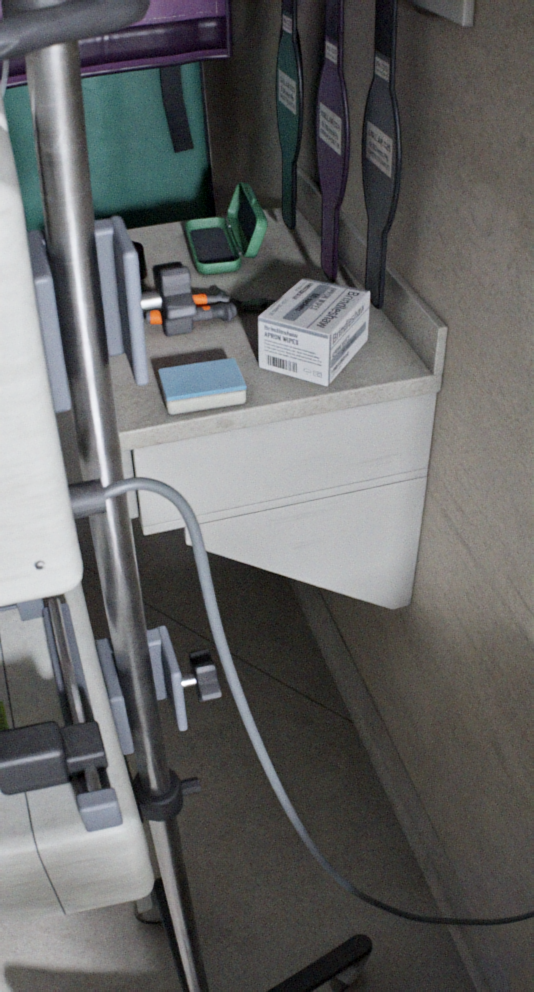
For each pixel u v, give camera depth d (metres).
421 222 1.168
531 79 0.843
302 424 1.204
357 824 1.702
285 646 2.037
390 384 1.192
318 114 1.206
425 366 1.220
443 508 1.297
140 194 1.895
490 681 1.248
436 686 1.452
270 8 1.529
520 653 1.144
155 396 1.174
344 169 1.163
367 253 1.237
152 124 1.794
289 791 1.761
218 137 2.075
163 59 1.471
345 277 1.404
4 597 0.473
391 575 1.437
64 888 0.578
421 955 1.491
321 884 1.607
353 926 1.541
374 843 1.670
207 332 1.287
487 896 1.385
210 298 1.316
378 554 1.398
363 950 1.385
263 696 1.936
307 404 1.173
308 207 1.537
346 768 1.799
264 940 1.523
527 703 1.147
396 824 1.699
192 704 1.921
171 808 0.778
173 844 0.833
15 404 0.406
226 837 1.684
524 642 1.128
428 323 1.185
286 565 1.355
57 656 0.644
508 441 1.073
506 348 1.030
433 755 1.522
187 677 0.703
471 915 1.461
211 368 1.168
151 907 1.487
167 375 1.158
